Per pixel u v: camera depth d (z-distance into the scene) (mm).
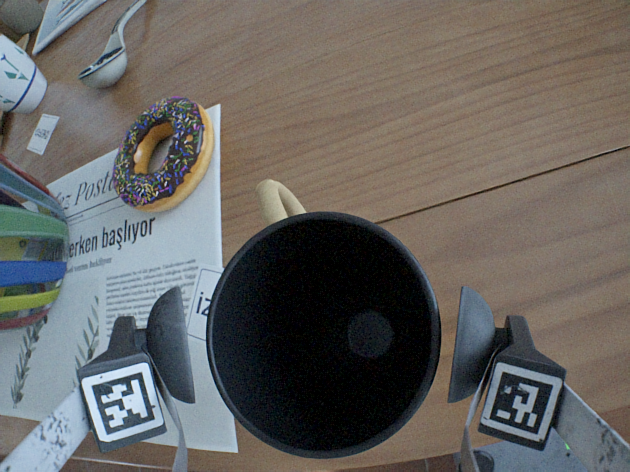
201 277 271
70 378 300
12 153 469
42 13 593
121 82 388
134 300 292
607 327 173
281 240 150
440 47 256
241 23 338
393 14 278
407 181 238
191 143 272
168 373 100
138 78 376
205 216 287
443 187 229
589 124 204
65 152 396
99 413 75
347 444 114
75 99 424
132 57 396
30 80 437
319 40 296
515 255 203
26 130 468
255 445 225
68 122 414
